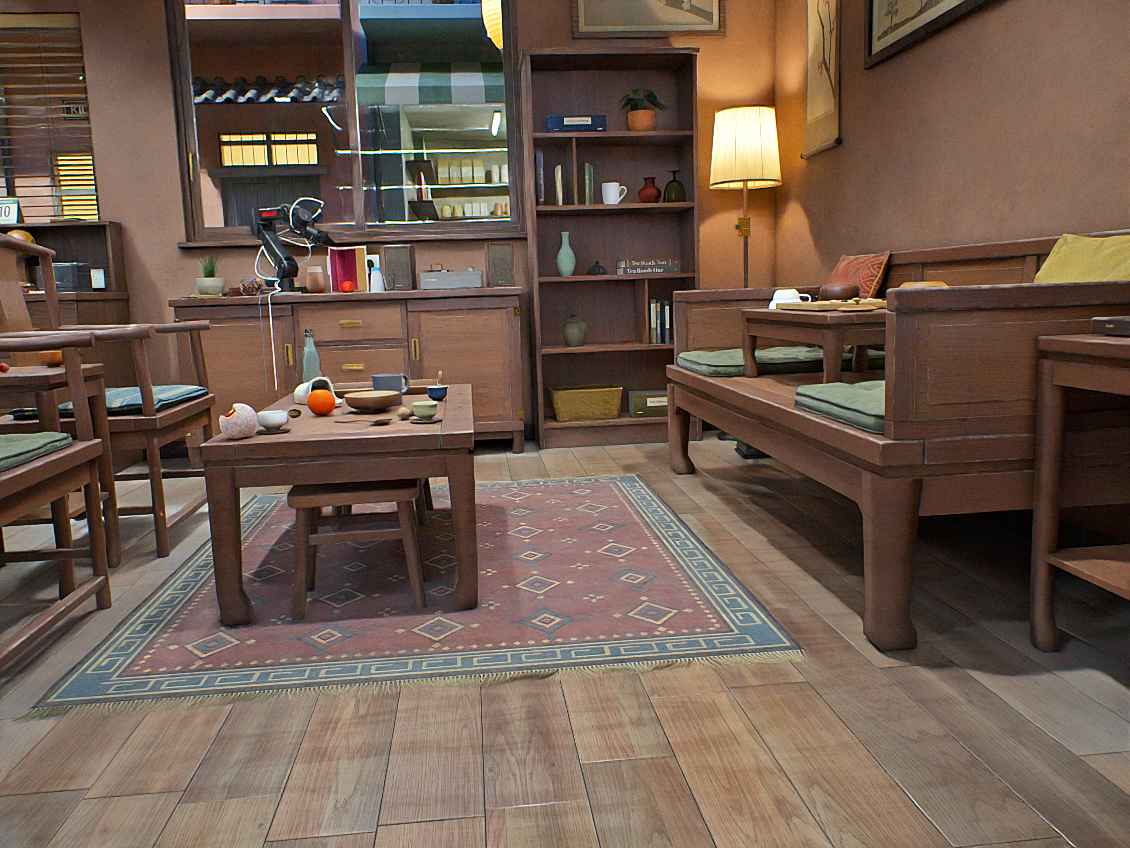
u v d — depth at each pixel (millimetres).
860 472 1857
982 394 1761
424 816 1295
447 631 1988
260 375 3977
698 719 1557
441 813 1301
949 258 2782
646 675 1741
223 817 1311
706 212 4488
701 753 1443
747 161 4088
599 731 1527
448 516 3016
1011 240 2579
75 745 1542
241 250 4281
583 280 4224
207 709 1661
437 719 1590
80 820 1316
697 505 3070
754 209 4511
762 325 2821
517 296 4042
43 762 1488
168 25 4150
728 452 4019
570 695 1666
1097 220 2225
